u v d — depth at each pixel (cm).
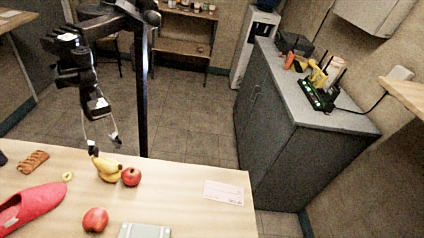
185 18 249.4
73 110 199.2
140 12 56.8
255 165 137.8
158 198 70.8
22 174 69.1
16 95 171.5
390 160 91.9
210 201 73.0
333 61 113.4
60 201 63.6
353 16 114.2
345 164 114.0
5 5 157.9
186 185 76.3
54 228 58.8
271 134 120.2
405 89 66.0
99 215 57.9
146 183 74.3
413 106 58.7
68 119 189.5
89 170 74.4
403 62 92.5
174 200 71.2
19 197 61.0
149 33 262.8
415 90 66.7
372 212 96.6
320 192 133.8
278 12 240.7
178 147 185.9
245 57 243.2
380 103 101.0
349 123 99.3
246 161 157.3
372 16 101.4
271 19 214.5
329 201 124.8
